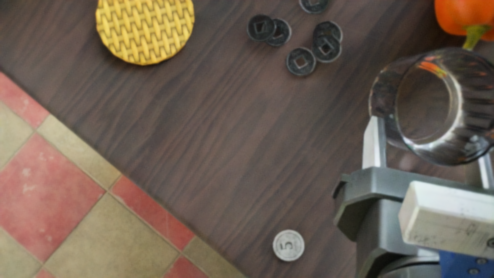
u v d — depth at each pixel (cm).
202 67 81.5
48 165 181.2
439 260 50.0
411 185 46.4
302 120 80.7
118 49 81.2
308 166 80.0
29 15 82.4
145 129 80.7
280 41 81.6
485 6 74.7
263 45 81.7
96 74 81.5
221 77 81.4
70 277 177.8
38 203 180.0
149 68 81.6
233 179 80.0
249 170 80.1
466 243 45.6
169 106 81.0
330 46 81.3
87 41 82.0
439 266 49.4
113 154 80.4
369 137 60.6
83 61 81.7
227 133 80.6
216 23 82.1
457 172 79.8
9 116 182.8
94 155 181.3
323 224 79.3
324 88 81.1
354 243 79.0
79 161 181.2
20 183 180.7
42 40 82.1
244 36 81.9
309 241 79.1
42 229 179.3
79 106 81.1
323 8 82.0
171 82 81.3
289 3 82.3
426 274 49.2
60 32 82.2
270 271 78.7
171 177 80.1
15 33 82.2
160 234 179.0
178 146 80.5
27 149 181.7
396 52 81.5
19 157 181.5
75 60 81.8
